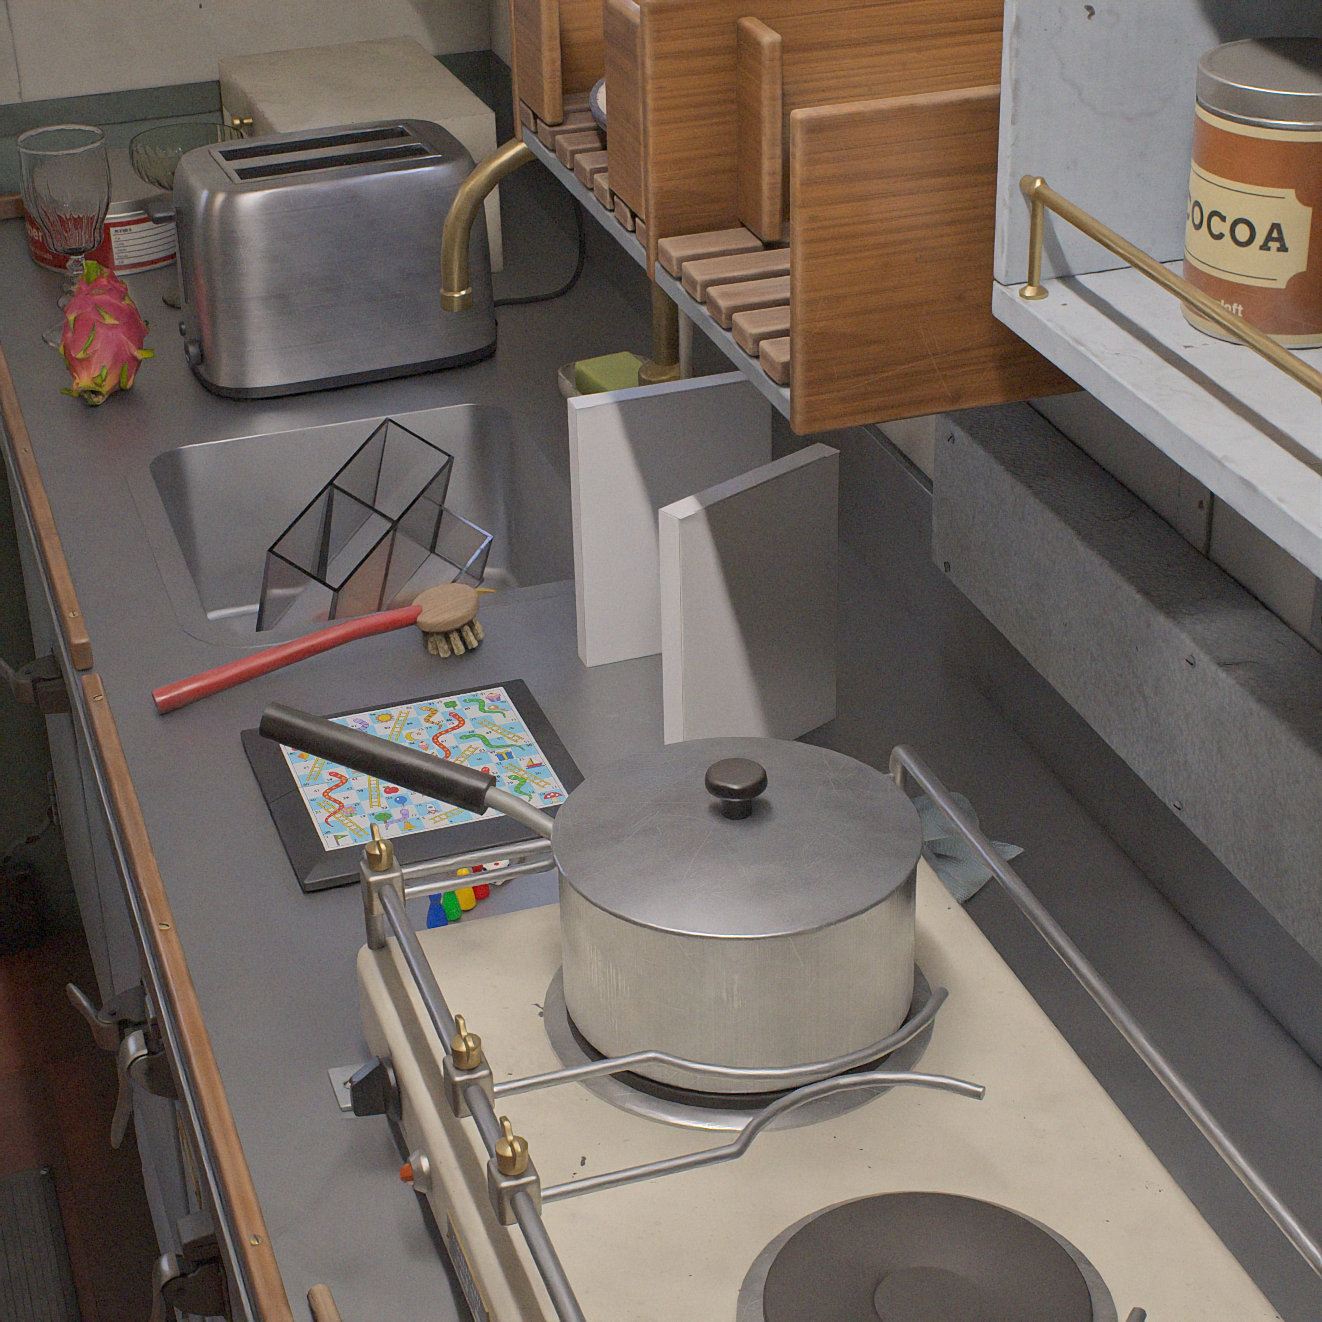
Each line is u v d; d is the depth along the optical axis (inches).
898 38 56.42
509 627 75.32
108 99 107.40
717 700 66.64
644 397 69.91
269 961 61.06
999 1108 50.72
